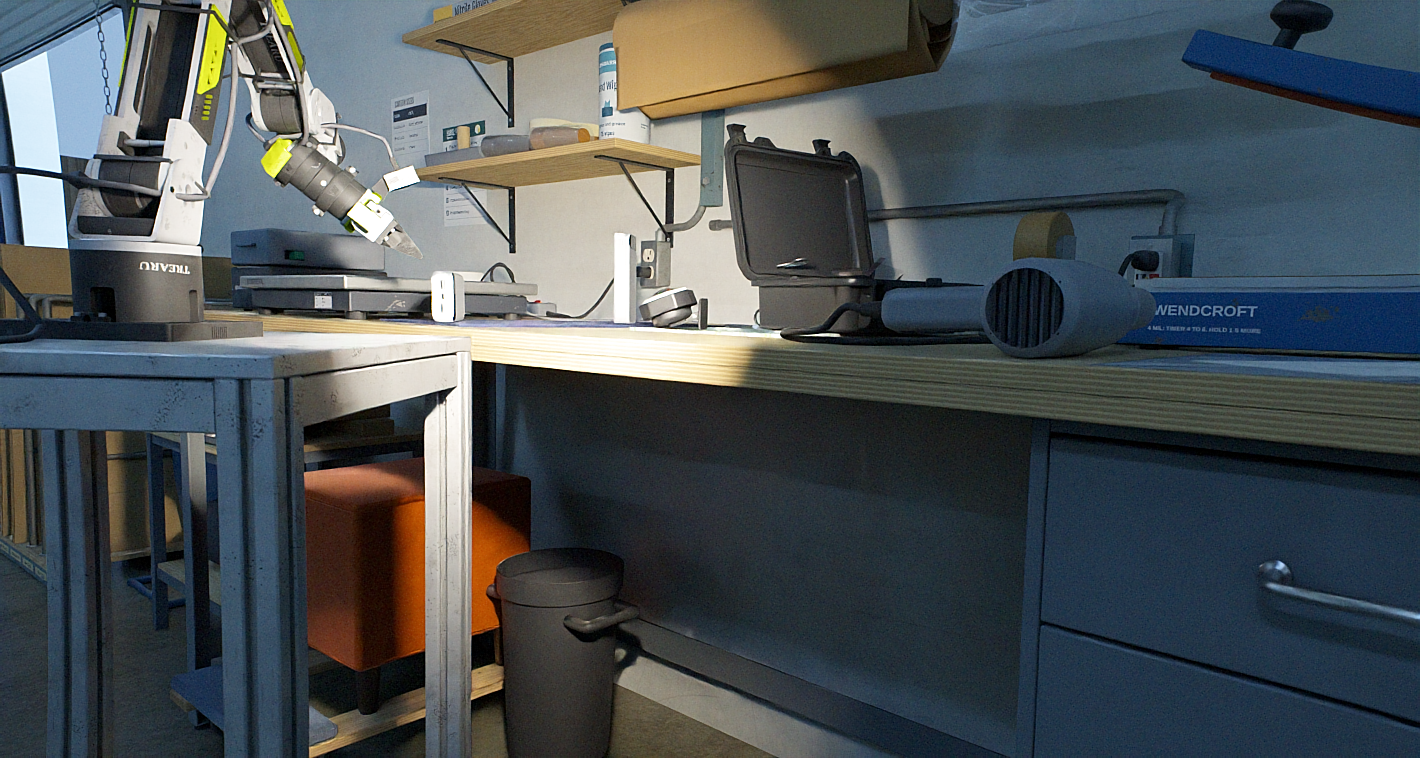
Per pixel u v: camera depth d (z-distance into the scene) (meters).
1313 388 0.511
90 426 0.609
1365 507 0.529
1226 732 0.585
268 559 0.613
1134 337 0.908
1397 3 1.138
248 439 0.612
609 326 1.314
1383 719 0.533
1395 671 0.527
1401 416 0.487
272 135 3.351
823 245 1.379
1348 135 1.169
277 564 0.614
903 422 1.625
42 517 2.986
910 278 1.598
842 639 1.748
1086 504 0.635
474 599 1.906
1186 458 0.590
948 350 0.791
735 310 1.881
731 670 1.887
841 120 1.677
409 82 2.689
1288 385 0.519
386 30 2.757
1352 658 0.539
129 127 0.833
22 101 5.810
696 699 2.031
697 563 2.003
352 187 1.175
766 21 1.386
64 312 3.123
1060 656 0.655
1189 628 0.596
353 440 2.292
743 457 1.891
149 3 0.870
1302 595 0.517
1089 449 0.631
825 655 1.778
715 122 1.848
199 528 1.949
